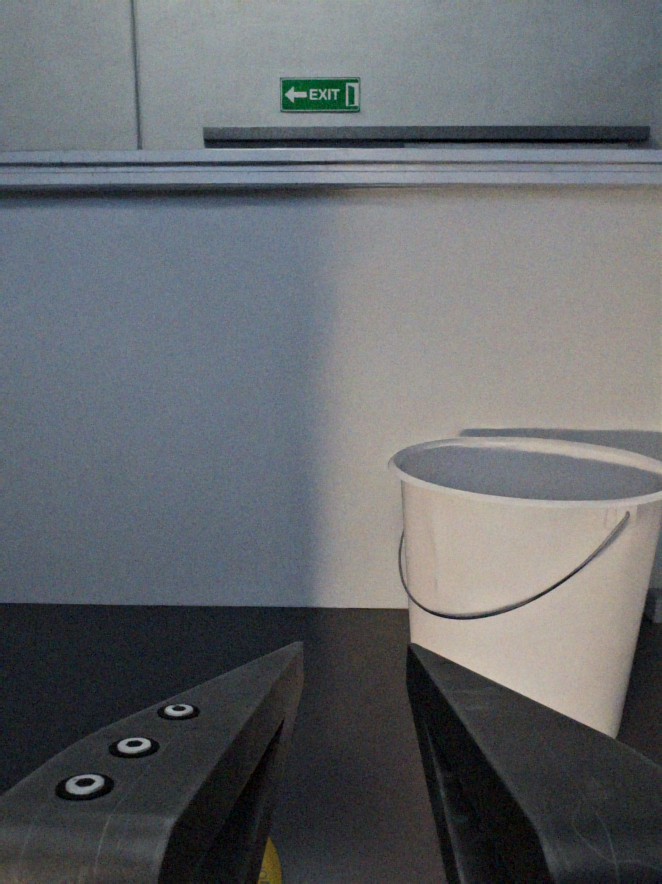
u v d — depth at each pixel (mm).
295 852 516
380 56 3254
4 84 3319
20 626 881
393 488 903
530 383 870
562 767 78
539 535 549
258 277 850
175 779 74
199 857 74
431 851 517
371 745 644
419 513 619
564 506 528
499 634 584
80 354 875
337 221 834
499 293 847
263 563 929
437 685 109
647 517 570
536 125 3302
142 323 865
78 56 3285
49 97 3327
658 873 61
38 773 74
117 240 844
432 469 761
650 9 3183
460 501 572
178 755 81
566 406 875
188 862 70
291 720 128
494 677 598
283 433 891
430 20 3216
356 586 933
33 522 924
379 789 585
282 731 120
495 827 78
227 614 919
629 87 3256
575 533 547
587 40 3218
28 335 871
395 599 936
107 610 929
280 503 911
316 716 690
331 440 891
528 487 790
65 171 799
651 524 579
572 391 870
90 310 863
